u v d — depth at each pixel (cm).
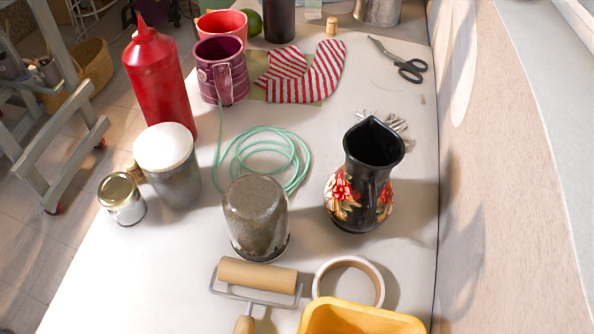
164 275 43.5
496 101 34.9
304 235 47.9
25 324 113.4
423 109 64.7
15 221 144.9
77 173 166.2
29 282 125.3
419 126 61.7
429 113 64.0
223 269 41.2
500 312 23.5
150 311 40.1
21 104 179.6
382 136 41.2
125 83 213.6
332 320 35.2
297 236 47.8
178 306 40.9
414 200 51.6
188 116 54.0
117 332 37.8
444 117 58.6
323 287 43.1
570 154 21.5
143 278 43.0
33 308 118.1
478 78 42.3
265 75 69.7
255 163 55.9
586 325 14.1
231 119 62.1
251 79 69.4
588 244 16.7
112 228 47.6
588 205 18.5
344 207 43.3
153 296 41.5
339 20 88.4
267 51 74.1
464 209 39.6
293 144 57.3
